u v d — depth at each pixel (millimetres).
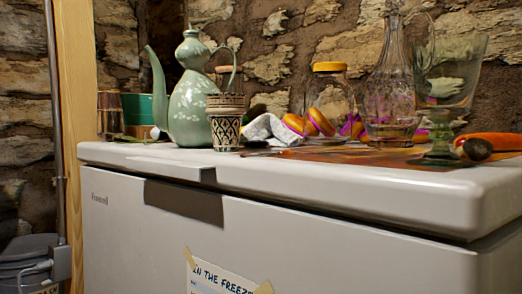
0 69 1859
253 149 779
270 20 1523
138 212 861
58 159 1144
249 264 597
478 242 394
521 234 436
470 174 407
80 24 1133
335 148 780
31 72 1939
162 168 694
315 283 504
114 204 951
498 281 387
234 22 1687
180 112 783
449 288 383
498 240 402
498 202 379
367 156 602
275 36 1524
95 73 1167
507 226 454
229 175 610
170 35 2063
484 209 359
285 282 543
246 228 597
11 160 1900
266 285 569
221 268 648
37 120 1961
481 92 1011
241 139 883
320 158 575
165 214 776
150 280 837
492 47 977
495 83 988
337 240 474
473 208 359
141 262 863
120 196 923
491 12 988
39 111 1965
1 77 1862
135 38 2297
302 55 1429
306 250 511
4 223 1915
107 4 2169
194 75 814
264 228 567
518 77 959
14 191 1912
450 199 370
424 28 1113
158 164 704
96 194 1029
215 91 814
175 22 1997
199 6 1847
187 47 800
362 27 1228
